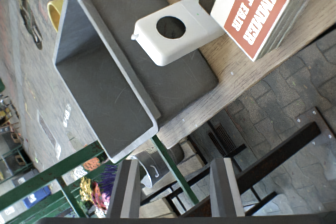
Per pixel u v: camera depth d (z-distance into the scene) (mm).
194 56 751
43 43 5018
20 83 7955
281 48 586
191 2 648
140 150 2958
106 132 1048
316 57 1627
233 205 160
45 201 3193
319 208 2083
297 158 2043
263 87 1999
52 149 8575
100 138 1041
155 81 712
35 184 1902
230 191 170
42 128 8323
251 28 534
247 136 2328
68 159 1977
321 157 1889
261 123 2155
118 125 1059
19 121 11217
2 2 5896
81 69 1066
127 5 733
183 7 641
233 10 546
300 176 2091
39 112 7686
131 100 1082
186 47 615
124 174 186
